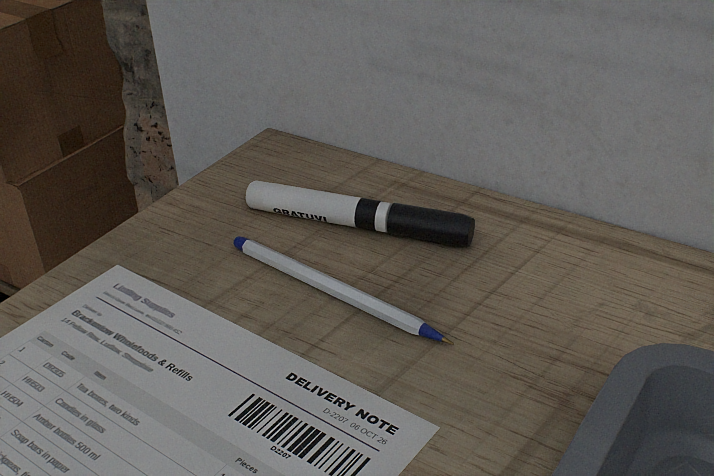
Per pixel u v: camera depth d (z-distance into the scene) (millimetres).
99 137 1504
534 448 356
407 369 397
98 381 398
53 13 1350
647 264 457
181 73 636
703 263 456
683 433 348
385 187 532
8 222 1459
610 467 309
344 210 487
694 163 451
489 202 513
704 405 340
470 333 416
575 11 445
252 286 453
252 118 618
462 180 541
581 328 416
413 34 507
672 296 434
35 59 1348
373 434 365
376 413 375
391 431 366
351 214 486
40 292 456
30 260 1484
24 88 1348
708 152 444
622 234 481
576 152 486
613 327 416
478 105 507
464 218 468
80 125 1461
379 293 445
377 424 369
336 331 421
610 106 461
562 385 385
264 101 603
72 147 1459
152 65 651
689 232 472
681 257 461
